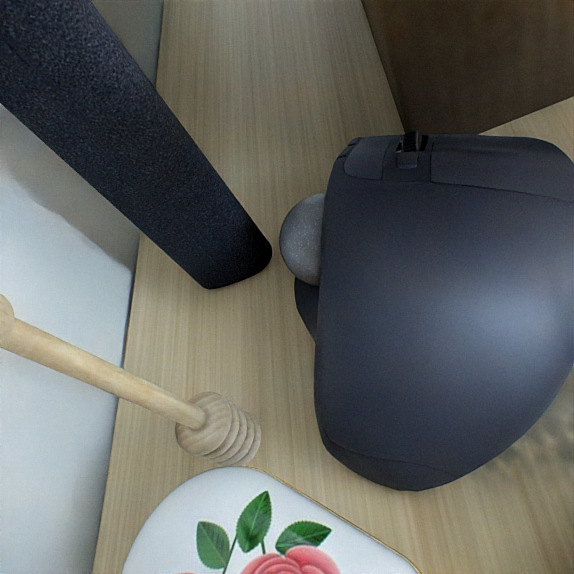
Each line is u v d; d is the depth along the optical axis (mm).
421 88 181
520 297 128
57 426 183
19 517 161
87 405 199
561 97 192
